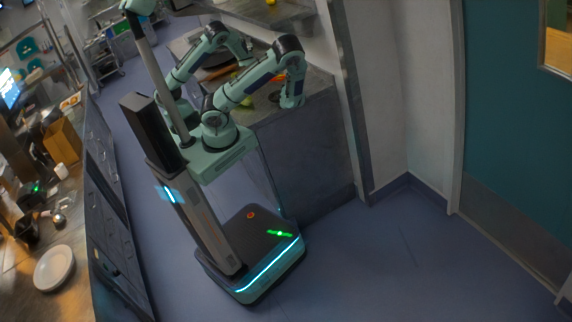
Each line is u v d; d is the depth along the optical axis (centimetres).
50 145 208.0
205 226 177.0
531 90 132.0
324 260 228.6
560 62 154.4
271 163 213.4
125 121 467.9
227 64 271.5
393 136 228.6
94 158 263.5
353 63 186.9
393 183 251.1
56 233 167.1
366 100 203.7
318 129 217.4
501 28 130.5
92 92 575.1
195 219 172.7
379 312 191.4
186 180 161.0
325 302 205.5
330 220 252.6
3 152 188.3
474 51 152.9
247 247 217.2
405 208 243.1
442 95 181.1
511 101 146.5
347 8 169.3
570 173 128.7
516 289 173.3
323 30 187.4
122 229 246.8
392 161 239.7
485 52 146.7
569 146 123.9
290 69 136.1
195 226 175.9
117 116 490.6
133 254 224.4
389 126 222.5
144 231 290.0
